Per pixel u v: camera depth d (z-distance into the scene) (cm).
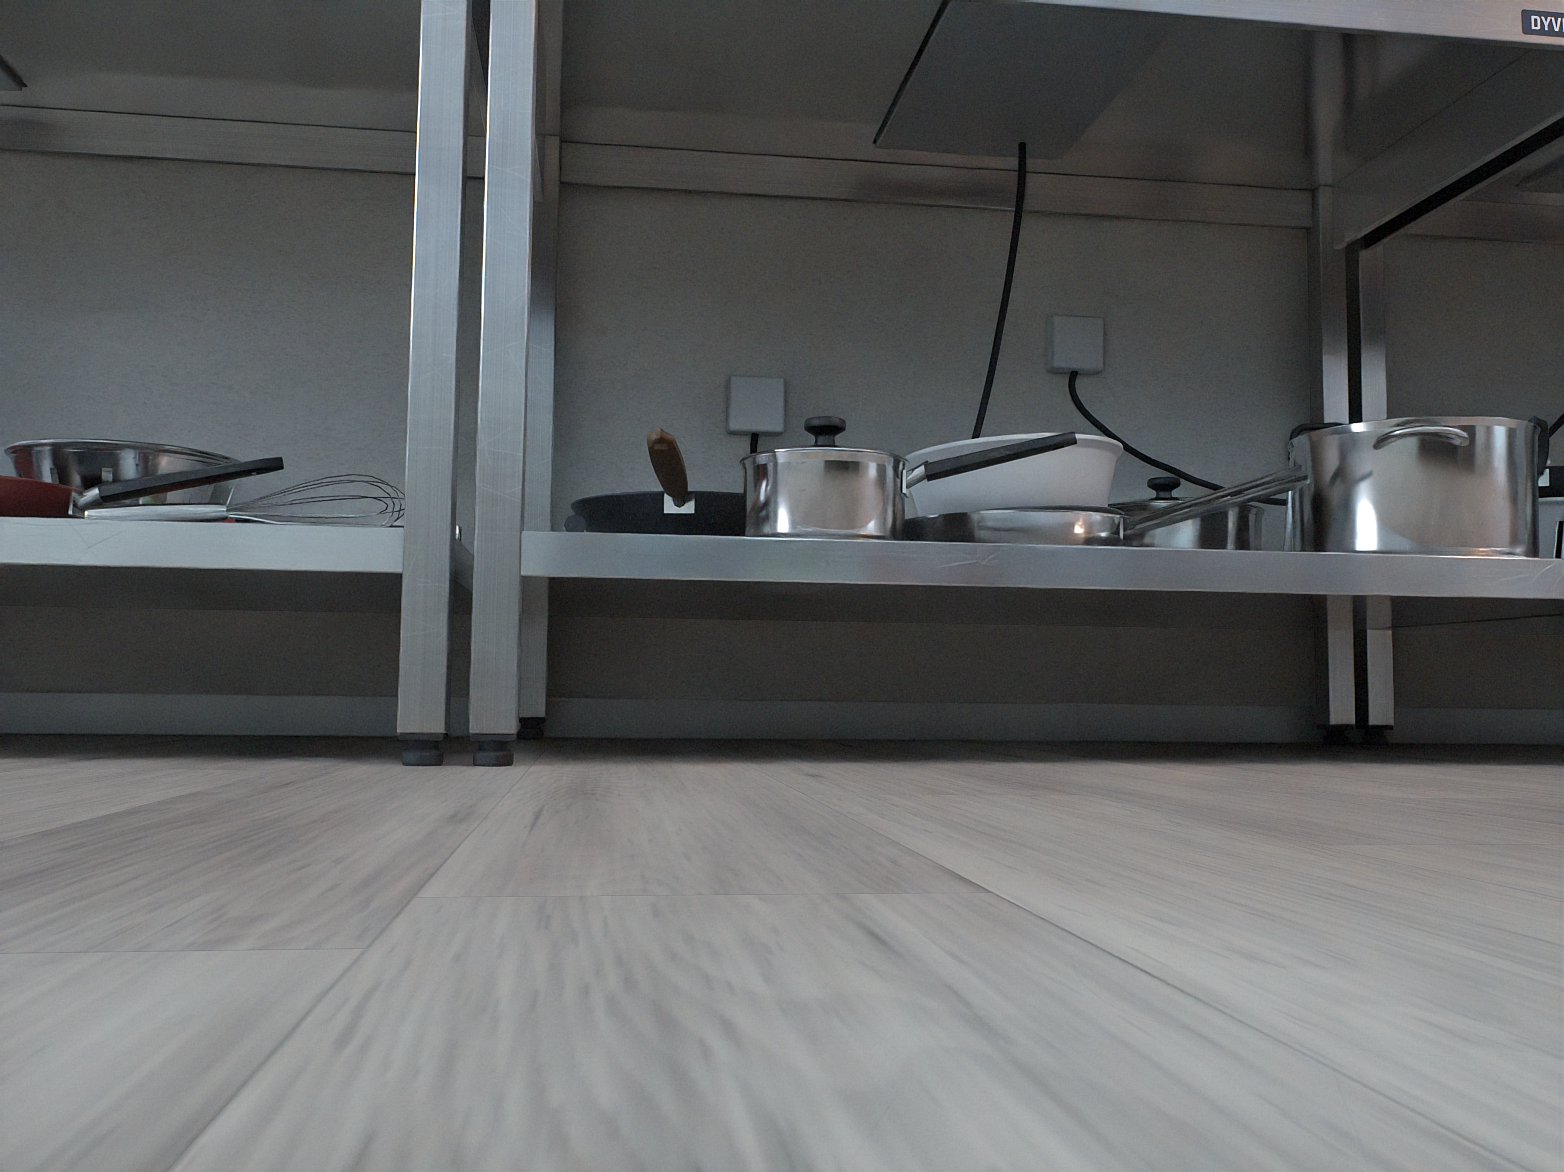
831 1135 20.6
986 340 197.3
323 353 184.4
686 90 169.1
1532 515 134.8
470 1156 19.5
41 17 152.5
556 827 65.7
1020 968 33.3
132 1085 22.7
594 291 190.1
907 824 69.3
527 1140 20.2
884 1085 23.2
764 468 126.8
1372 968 33.8
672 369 190.8
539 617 178.1
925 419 195.2
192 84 169.1
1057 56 156.8
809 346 193.7
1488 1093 23.2
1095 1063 24.8
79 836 59.5
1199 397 201.1
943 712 191.1
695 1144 20.1
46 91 171.6
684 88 168.6
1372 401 196.4
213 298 183.0
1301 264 204.9
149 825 64.4
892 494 127.3
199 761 118.2
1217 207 197.6
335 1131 20.5
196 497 155.2
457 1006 28.6
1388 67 160.7
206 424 181.7
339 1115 21.3
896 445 194.3
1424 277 207.5
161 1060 24.3
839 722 189.0
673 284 191.7
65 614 177.5
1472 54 157.2
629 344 190.2
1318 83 165.1
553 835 62.1
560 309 189.3
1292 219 199.1
